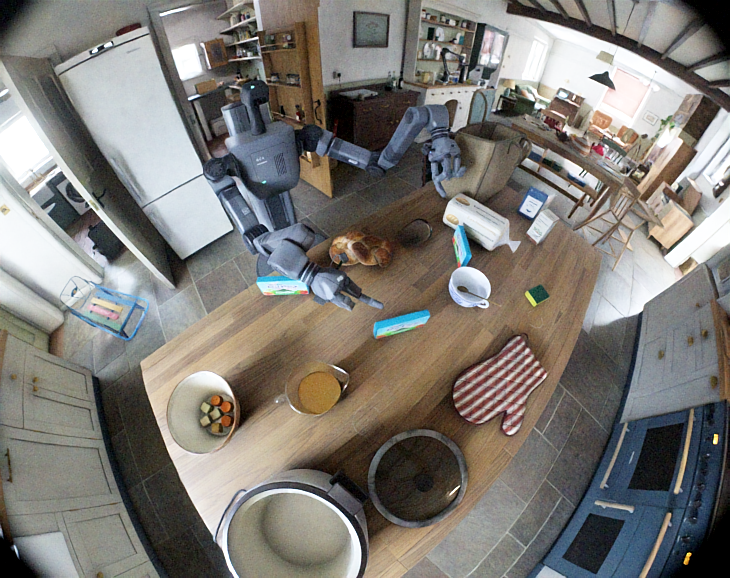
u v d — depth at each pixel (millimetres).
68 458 618
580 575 392
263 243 769
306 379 517
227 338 636
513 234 887
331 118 2635
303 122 1847
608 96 4208
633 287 1788
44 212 1162
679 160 1974
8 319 949
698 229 1473
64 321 1544
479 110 3787
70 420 787
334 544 324
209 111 3647
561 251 840
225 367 587
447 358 607
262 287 683
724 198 1026
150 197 1376
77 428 800
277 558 293
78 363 1324
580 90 4701
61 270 1431
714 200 1216
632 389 1079
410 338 642
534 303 685
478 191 864
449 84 2842
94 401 1071
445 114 642
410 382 573
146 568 516
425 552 333
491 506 936
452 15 2251
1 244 832
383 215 932
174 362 584
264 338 640
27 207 943
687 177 1851
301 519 353
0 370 455
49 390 743
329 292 546
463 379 547
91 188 941
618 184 1755
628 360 1346
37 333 1263
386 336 647
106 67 653
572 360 1413
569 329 636
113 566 384
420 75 2663
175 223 1658
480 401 514
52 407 707
